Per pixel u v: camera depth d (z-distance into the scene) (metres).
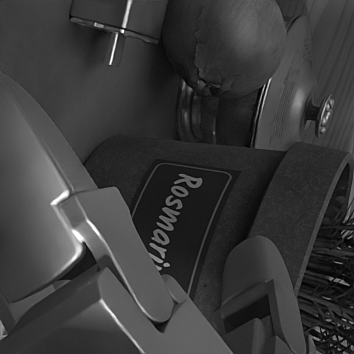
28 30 0.300
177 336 0.120
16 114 0.123
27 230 0.121
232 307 0.246
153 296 0.121
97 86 0.374
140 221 0.350
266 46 0.395
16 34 0.293
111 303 0.110
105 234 0.119
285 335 0.224
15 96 0.126
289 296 0.243
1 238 0.123
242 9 0.386
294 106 0.478
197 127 0.511
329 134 0.582
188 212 0.342
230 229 0.331
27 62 0.306
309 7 0.615
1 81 0.126
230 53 0.390
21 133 0.122
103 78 0.378
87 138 0.380
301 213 0.319
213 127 0.490
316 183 0.330
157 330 0.116
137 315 0.114
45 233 0.119
